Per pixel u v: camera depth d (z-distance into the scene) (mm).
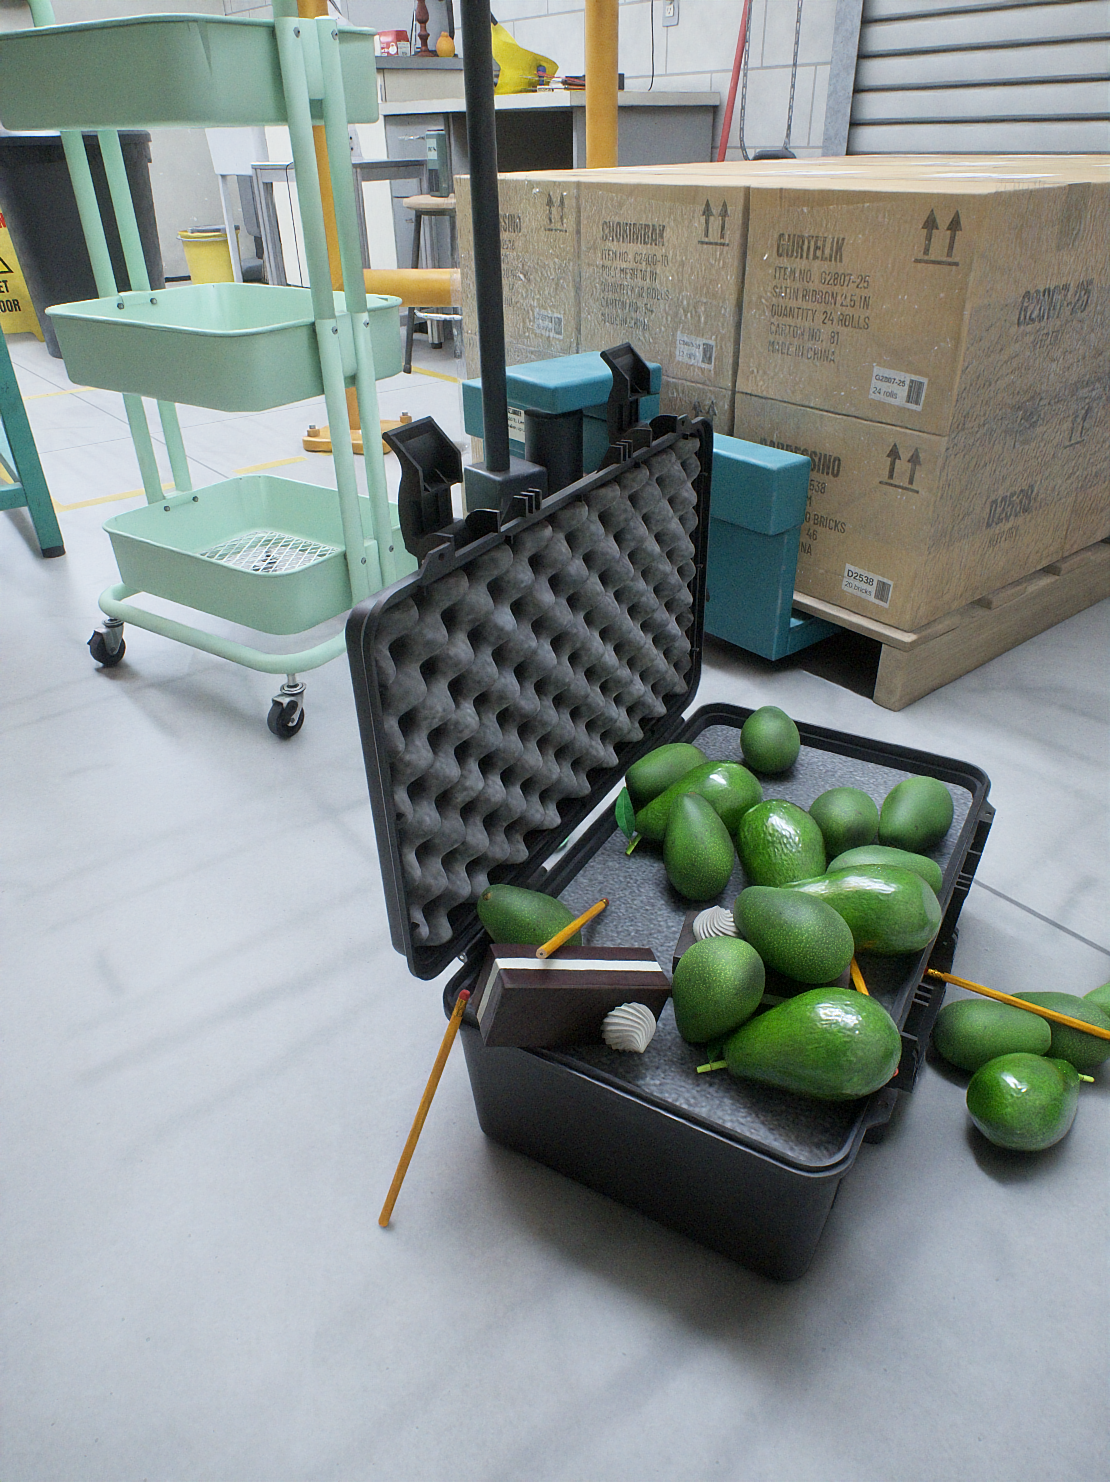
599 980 650
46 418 2819
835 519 1314
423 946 721
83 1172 756
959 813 910
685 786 849
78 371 1262
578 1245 699
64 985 924
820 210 1180
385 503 1292
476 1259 692
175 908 1014
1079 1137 766
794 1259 649
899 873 712
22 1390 625
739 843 809
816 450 1301
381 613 559
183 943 969
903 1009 687
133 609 1396
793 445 1327
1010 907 991
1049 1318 651
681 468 898
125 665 1485
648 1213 703
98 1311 666
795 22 2843
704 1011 643
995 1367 626
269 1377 629
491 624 686
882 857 769
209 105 982
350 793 1185
